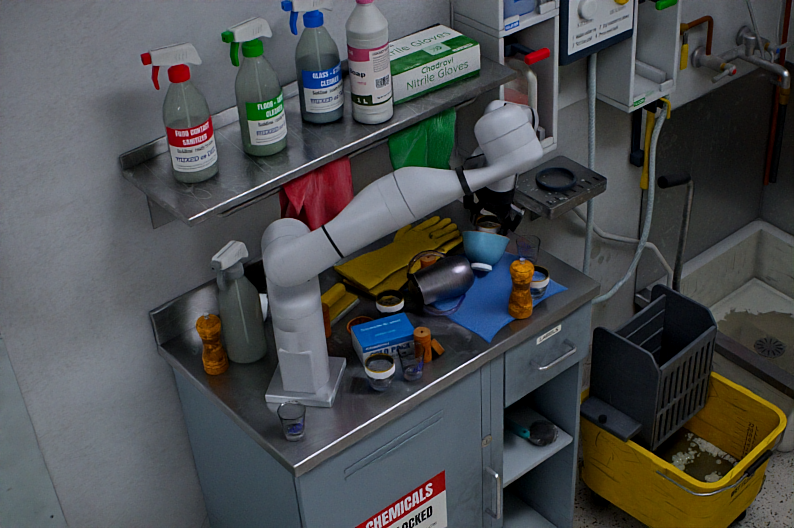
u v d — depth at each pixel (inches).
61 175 80.94
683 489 110.16
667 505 115.29
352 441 86.16
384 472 91.41
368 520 93.14
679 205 134.86
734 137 135.57
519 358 95.72
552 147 105.43
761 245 148.13
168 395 98.23
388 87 85.29
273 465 87.45
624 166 124.43
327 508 88.96
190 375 91.29
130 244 87.99
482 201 97.86
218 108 87.00
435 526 99.90
